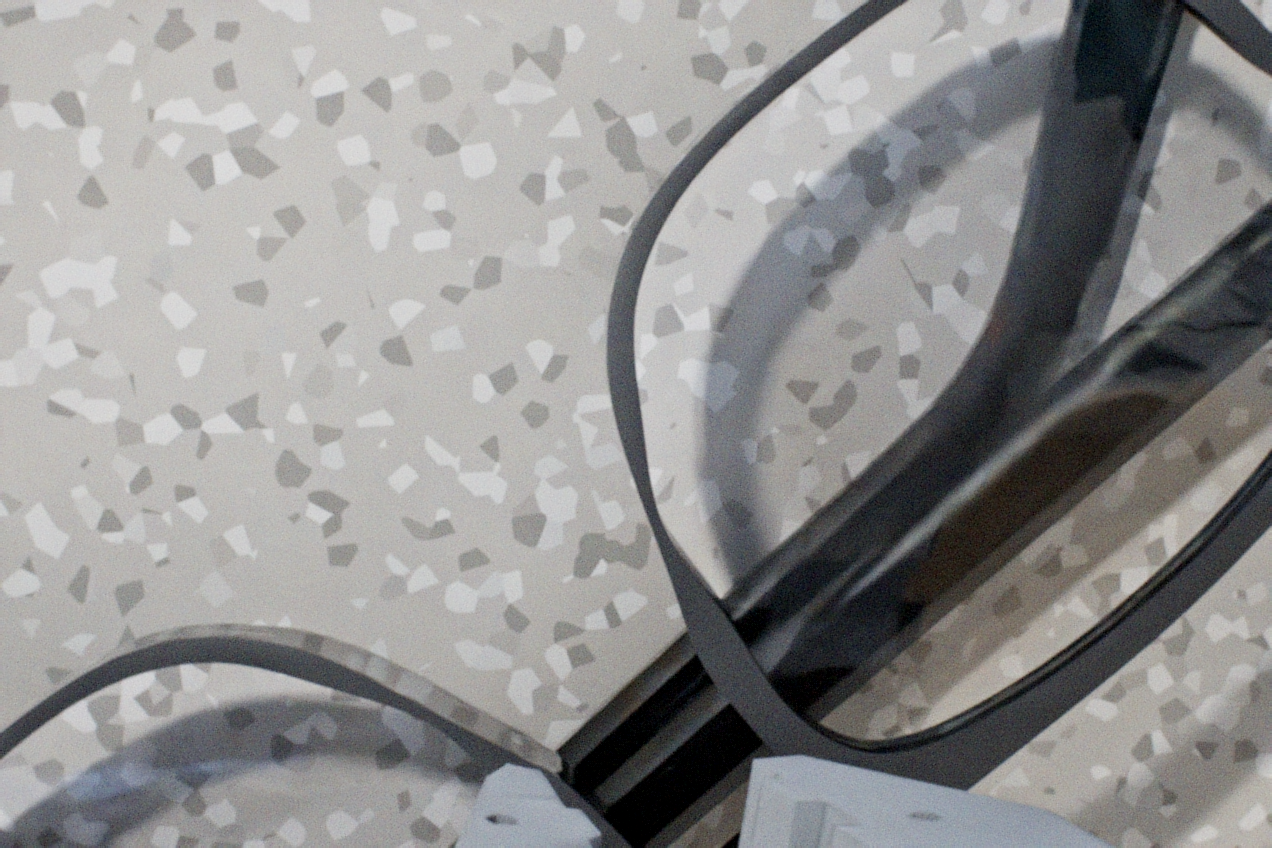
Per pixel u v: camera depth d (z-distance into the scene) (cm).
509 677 24.4
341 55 22.8
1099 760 25.8
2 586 23.3
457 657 24.3
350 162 23.0
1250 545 22.2
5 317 22.7
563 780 21.8
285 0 22.6
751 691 21.7
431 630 24.2
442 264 23.4
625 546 24.3
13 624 23.4
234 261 23.0
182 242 22.9
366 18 22.8
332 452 23.6
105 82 22.5
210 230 22.9
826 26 22.2
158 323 23.0
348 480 23.7
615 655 24.6
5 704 23.5
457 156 23.2
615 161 23.5
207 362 23.2
